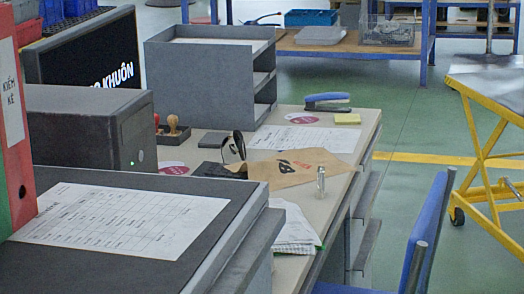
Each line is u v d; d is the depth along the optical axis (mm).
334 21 6543
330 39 5805
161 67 2534
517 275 3188
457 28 6322
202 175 2154
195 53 2491
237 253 1237
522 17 7596
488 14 5904
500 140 4585
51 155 1558
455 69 5572
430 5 6002
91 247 1189
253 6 8562
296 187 2106
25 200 1265
